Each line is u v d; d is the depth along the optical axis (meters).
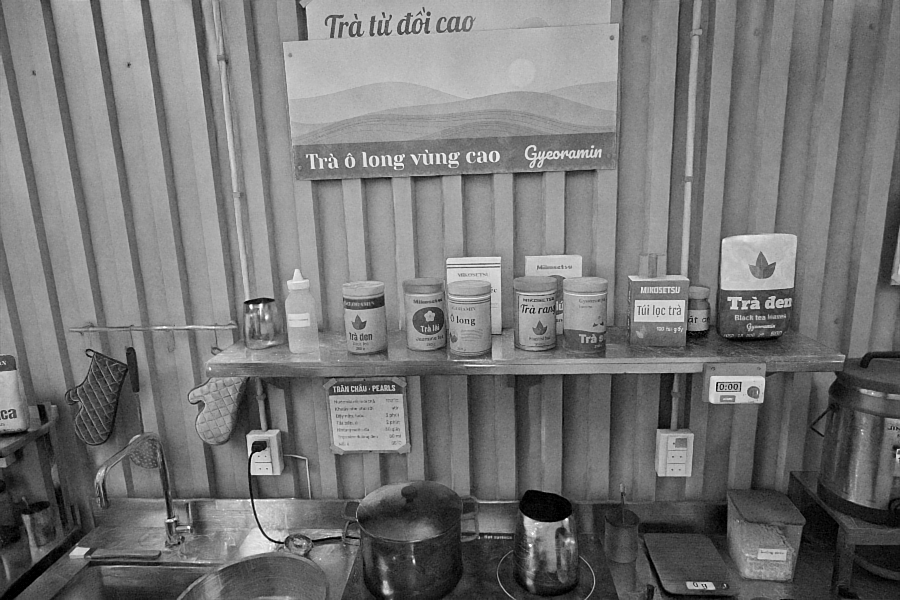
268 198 1.445
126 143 1.445
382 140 1.372
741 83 1.314
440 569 1.193
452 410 1.521
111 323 1.558
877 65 1.281
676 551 1.420
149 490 1.668
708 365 1.169
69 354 1.588
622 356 1.200
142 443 1.405
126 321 1.530
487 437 1.555
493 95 1.332
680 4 1.286
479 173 1.374
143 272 1.519
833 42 1.262
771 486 1.529
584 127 1.334
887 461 1.190
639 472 1.523
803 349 1.203
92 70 1.389
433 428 1.561
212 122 1.414
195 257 1.499
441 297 1.278
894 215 1.355
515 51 1.307
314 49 1.337
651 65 1.314
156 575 1.490
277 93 1.391
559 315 1.368
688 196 1.341
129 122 1.432
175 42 1.381
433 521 1.194
